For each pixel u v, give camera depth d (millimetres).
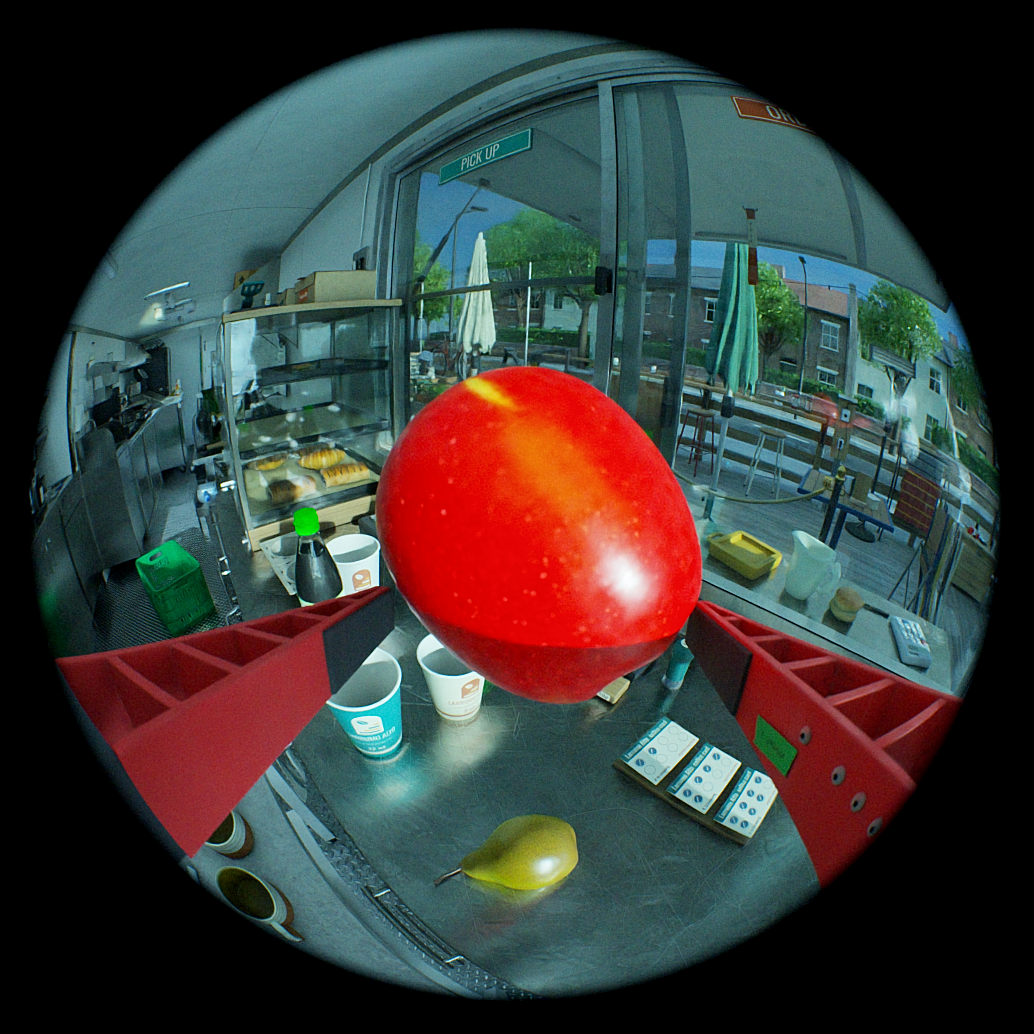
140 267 1008
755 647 61
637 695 481
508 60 347
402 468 80
